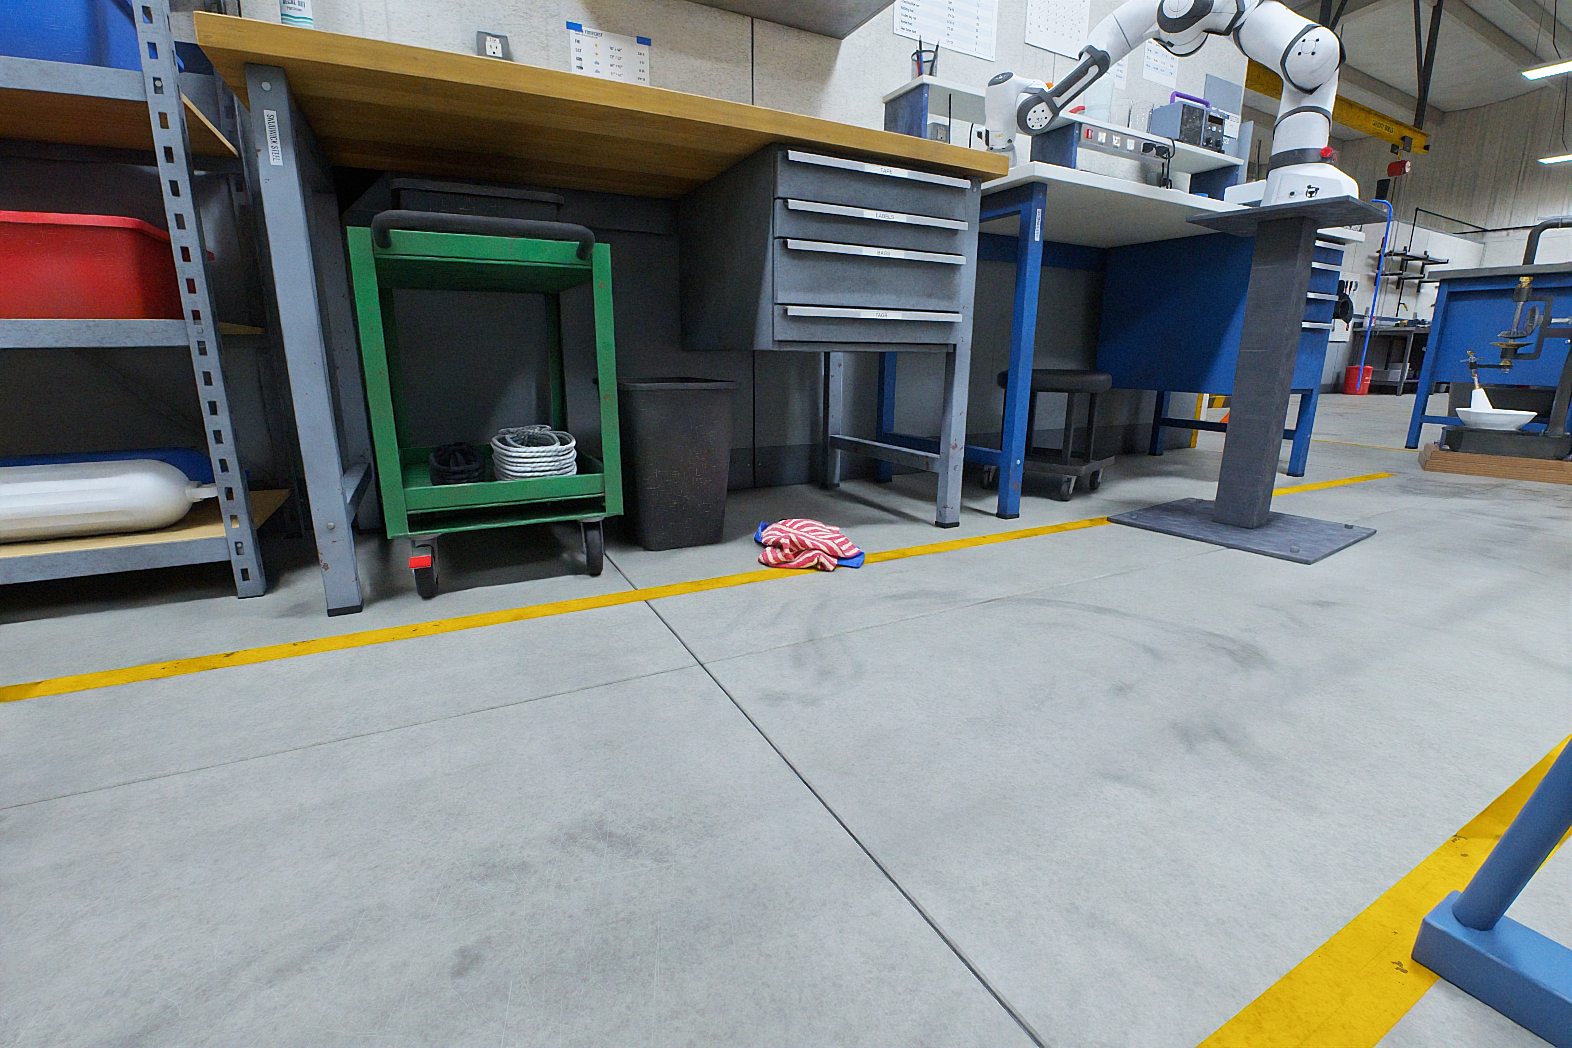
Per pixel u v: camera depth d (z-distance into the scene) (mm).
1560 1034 416
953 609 1203
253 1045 424
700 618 1148
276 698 865
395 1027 440
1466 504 2099
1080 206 1909
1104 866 591
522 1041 433
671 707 858
